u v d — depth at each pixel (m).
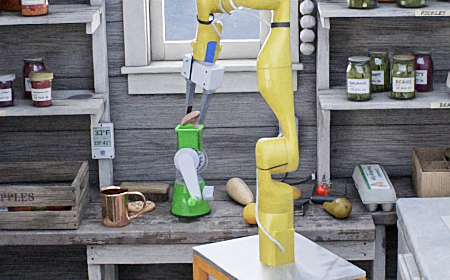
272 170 3.022
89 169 3.909
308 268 3.051
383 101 3.542
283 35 3.005
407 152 3.871
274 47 2.999
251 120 3.854
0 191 3.446
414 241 3.139
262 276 3.005
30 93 3.688
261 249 3.092
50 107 3.572
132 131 3.873
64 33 3.793
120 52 3.806
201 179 3.616
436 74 3.803
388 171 3.889
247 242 3.257
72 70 3.824
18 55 3.815
